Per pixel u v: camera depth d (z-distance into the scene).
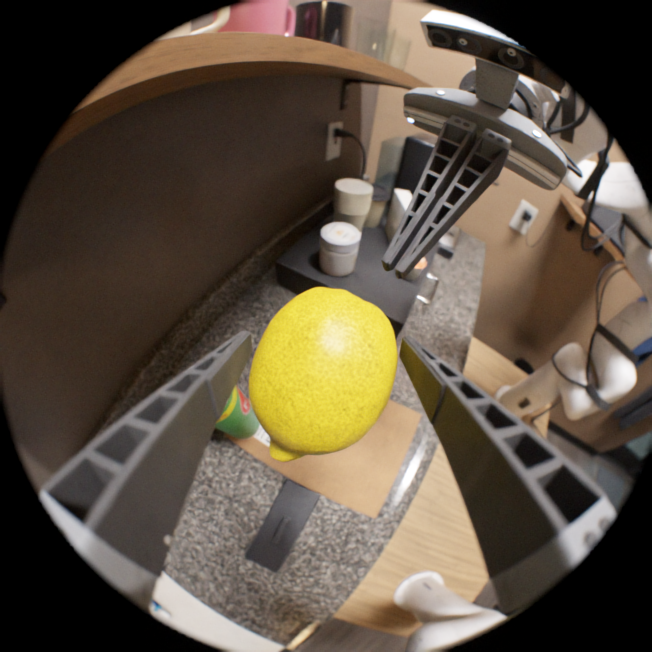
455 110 0.100
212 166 0.307
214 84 0.196
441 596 0.225
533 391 0.455
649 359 0.424
